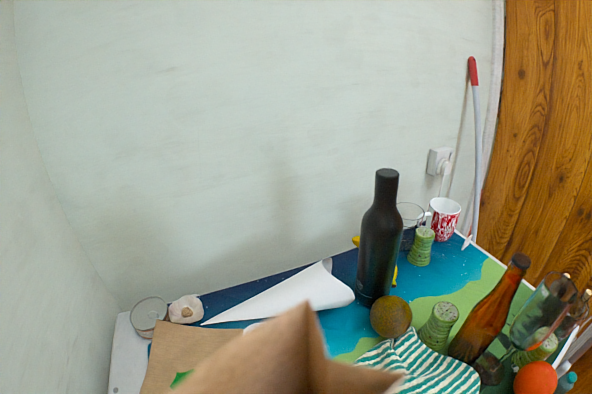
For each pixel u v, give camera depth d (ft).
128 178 1.479
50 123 1.103
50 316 0.904
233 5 1.278
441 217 1.851
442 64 2.033
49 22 0.842
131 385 1.005
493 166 2.918
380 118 2.031
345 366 0.407
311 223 2.223
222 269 2.077
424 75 2.011
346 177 2.154
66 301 1.107
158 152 1.498
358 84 1.825
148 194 1.580
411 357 1.125
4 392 0.368
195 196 1.724
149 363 1.137
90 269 1.534
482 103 2.482
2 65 0.692
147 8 1.091
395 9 1.642
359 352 1.231
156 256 1.789
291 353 0.618
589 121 1.536
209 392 0.424
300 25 1.481
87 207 1.421
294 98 1.697
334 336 1.342
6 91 0.764
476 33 2.026
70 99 1.114
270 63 1.532
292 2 1.390
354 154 2.085
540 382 0.653
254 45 1.442
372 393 0.444
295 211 2.104
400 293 1.570
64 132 1.172
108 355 1.331
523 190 2.546
